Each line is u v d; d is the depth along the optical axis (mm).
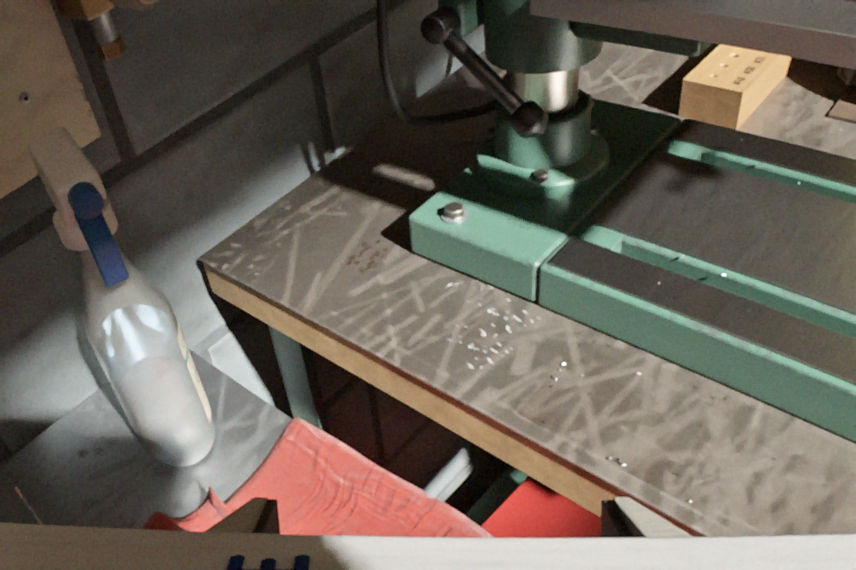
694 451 374
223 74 578
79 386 609
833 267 389
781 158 467
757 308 384
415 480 1089
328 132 682
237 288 601
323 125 674
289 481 490
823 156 457
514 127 446
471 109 565
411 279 533
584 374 430
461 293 508
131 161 559
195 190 607
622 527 115
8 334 547
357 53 663
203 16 546
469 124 664
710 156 496
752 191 452
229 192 631
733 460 363
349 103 682
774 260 405
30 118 459
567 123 483
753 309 385
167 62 542
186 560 72
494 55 475
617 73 665
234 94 596
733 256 417
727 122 561
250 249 611
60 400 602
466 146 639
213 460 523
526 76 477
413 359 476
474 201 524
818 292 380
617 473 378
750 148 483
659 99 617
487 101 686
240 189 638
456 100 702
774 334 369
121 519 506
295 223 621
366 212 606
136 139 552
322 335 536
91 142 530
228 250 618
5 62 435
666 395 403
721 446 371
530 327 469
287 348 663
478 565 64
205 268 627
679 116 591
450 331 485
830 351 351
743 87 542
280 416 536
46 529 82
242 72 589
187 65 554
